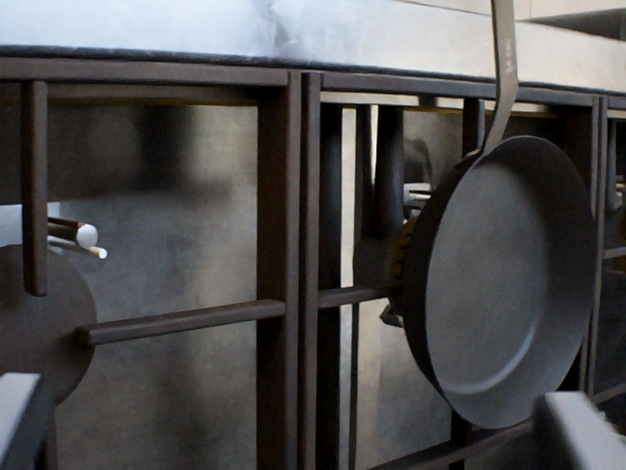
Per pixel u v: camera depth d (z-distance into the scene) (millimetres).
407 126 1077
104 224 821
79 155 797
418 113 1088
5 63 472
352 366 866
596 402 932
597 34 1795
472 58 765
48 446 513
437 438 1179
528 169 776
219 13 587
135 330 547
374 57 686
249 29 605
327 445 801
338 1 656
